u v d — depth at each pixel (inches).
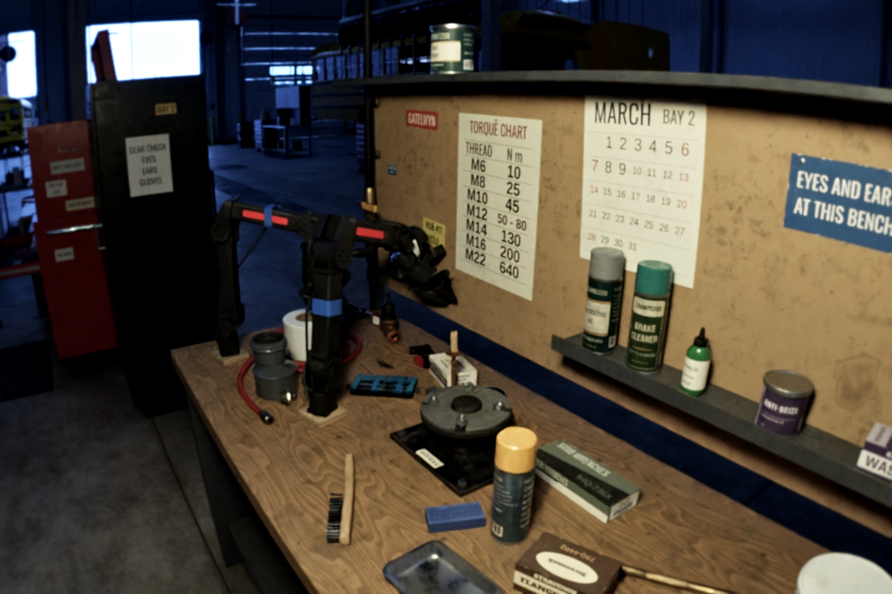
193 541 80.96
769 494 89.77
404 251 59.44
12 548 73.14
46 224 116.37
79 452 100.43
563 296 51.20
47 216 116.55
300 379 60.79
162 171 103.52
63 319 123.72
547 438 50.30
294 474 45.03
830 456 30.07
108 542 78.32
